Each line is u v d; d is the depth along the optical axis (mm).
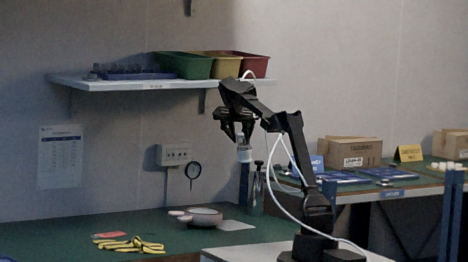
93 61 4279
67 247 3897
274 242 4044
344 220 5061
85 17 4237
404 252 5282
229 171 4686
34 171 4207
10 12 4073
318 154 4857
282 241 4142
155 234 4127
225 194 4691
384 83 5082
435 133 5207
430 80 5232
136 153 4434
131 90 4385
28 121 4168
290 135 3886
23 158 4176
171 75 4253
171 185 4542
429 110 5254
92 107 4303
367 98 5040
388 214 5201
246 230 4259
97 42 4278
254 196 4460
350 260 3665
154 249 3914
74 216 4300
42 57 4164
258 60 4400
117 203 4418
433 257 5354
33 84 4159
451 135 5147
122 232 4118
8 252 3798
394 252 5253
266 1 4674
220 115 4241
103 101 4325
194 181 4599
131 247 3927
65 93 4234
